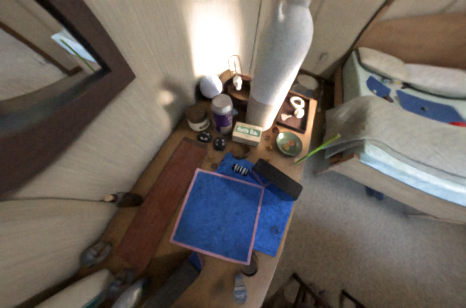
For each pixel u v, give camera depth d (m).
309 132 0.453
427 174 0.720
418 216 1.067
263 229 0.314
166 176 0.346
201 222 0.309
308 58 1.807
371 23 1.160
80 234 0.229
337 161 0.990
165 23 0.227
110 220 0.301
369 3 1.100
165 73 0.294
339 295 0.866
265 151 0.408
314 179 1.279
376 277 0.925
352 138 0.871
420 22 1.076
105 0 0.143
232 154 0.377
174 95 0.359
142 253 0.266
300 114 0.455
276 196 0.350
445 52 1.160
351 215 1.148
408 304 0.868
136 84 0.239
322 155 1.402
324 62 1.750
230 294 0.254
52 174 0.160
